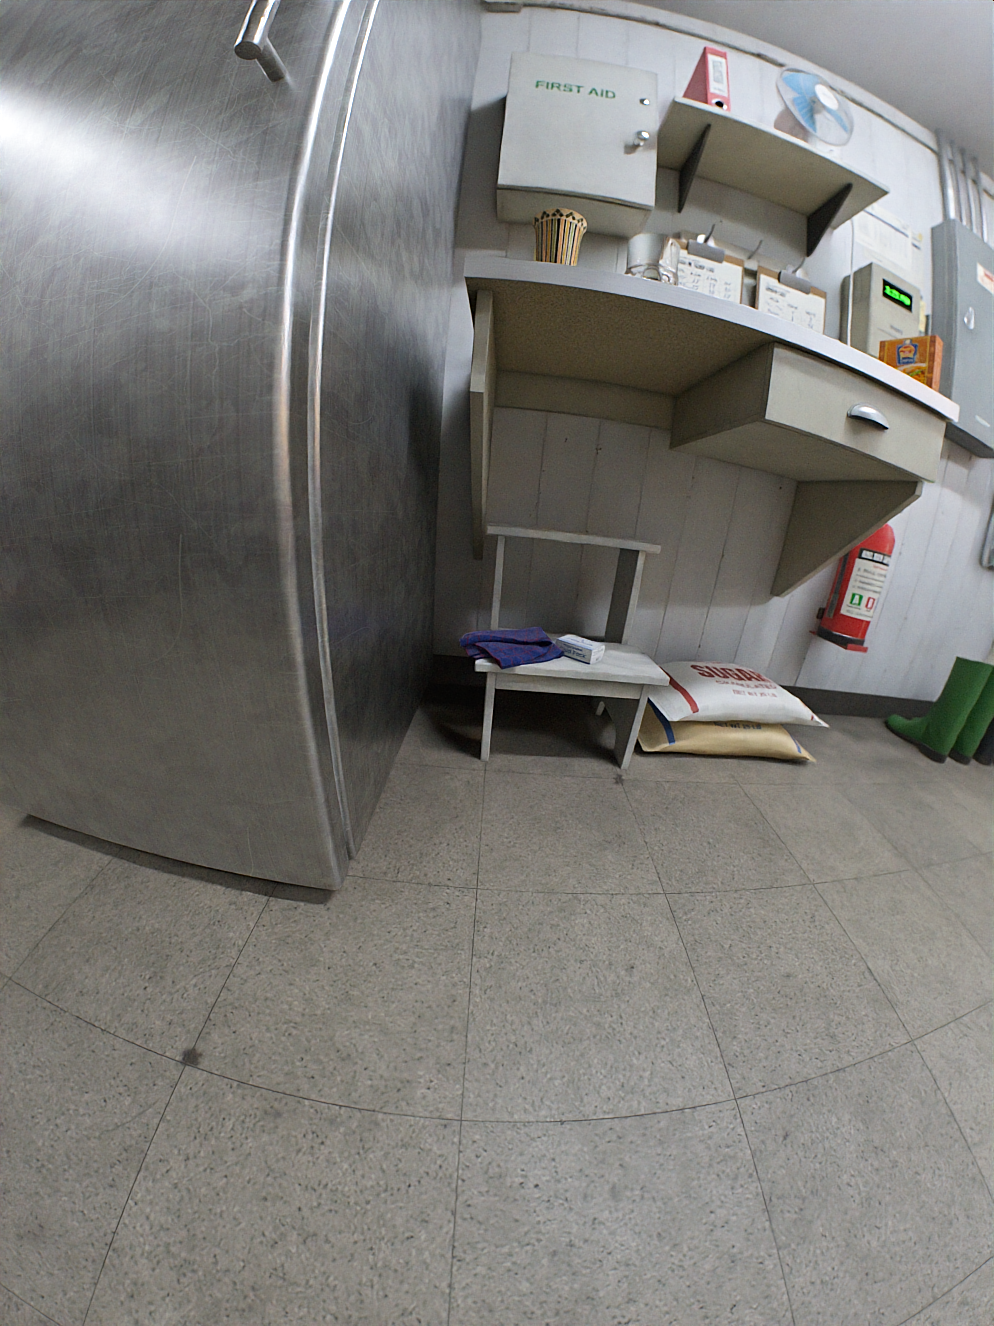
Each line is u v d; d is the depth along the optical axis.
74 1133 0.177
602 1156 0.261
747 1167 0.230
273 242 0.204
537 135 0.507
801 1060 0.325
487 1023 0.391
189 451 0.272
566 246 0.450
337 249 0.266
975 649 1.138
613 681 0.771
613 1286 0.148
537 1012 0.406
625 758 0.879
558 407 0.893
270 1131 0.252
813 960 0.449
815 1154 0.223
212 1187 0.188
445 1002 0.410
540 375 0.862
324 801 0.433
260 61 0.105
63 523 0.290
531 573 1.094
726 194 0.624
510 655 0.760
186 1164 0.199
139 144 0.138
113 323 0.217
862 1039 0.329
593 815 0.742
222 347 0.238
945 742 0.948
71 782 0.435
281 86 0.133
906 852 0.633
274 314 0.230
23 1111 0.166
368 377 0.415
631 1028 0.388
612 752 0.954
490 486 0.998
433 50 0.252
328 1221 0.189
